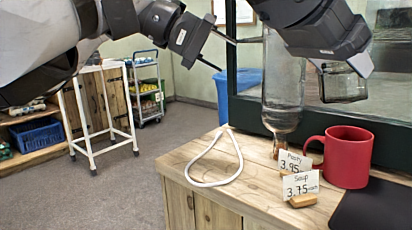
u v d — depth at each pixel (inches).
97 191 81.30
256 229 19.77
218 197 20.38
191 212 25.08
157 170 25.52
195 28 20.61
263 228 19.26
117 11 6.11
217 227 22.95
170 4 20.37
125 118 122.71
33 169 96.90
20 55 5.45
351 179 18.90
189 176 22.24
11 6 4.69
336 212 16.98
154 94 145.59
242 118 29.23
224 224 22.19
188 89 165.36
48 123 119.71
